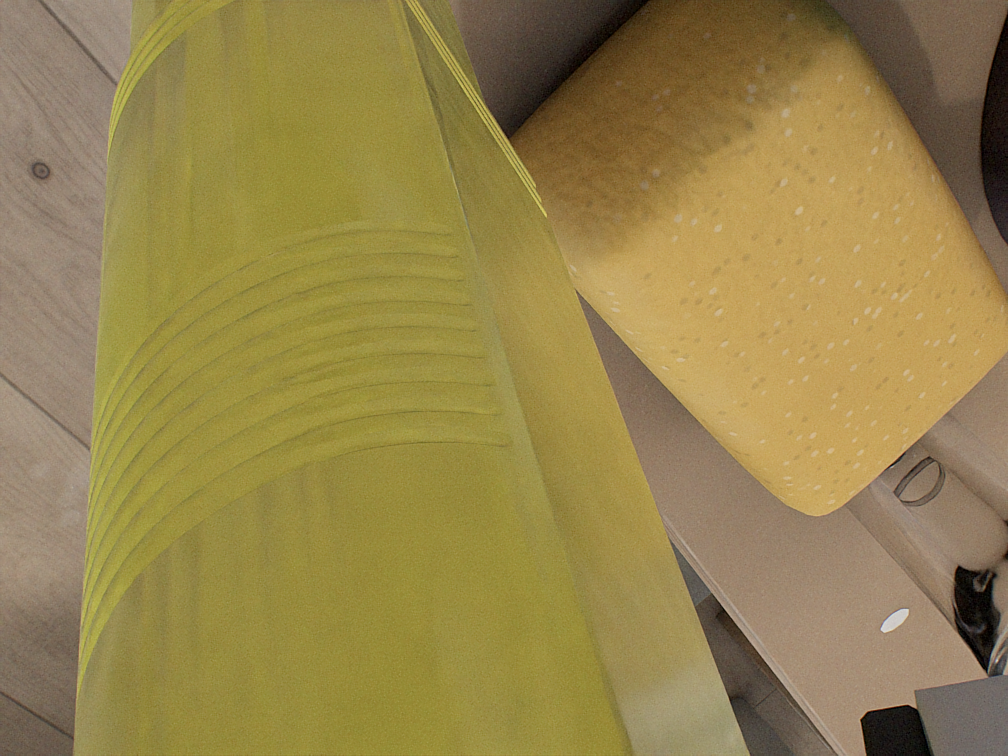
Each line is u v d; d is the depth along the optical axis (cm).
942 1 43.6
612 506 9.7
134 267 11.0
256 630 7.5
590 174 36.9
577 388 10.8
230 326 9.6
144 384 9.8
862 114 37.4
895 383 43.2
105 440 10.0
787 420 42.1
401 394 8.7
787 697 197.1
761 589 54.4
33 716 160.7
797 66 36.2
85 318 138.9
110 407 10.2
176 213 11.0
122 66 128.1
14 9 121.6
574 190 37.0
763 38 36.4
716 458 49.6
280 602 7.6
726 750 8.9
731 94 36.3
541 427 9.0
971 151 47.4
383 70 11.9
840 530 54.6
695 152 36.3
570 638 7.3
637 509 10.4
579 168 37.1
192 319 10.0
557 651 7.2
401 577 7.5
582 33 38.7
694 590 193.1
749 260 38.1
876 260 40.2
